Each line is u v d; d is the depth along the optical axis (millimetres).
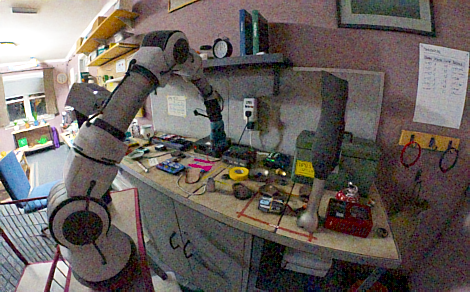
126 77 302
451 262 296
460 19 255
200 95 653
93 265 202
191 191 565
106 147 252
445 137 404
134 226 423
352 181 475
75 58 2600
